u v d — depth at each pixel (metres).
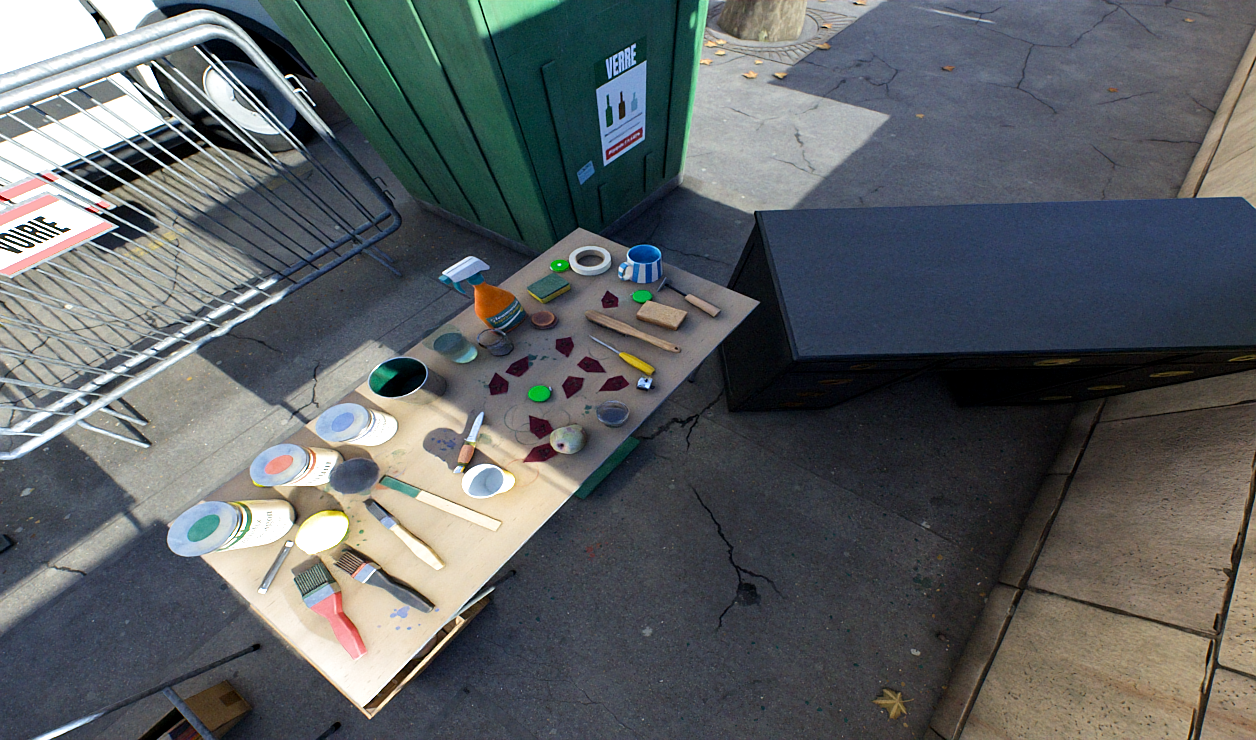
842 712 1.153
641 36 1.293
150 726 1.173
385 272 1.995
